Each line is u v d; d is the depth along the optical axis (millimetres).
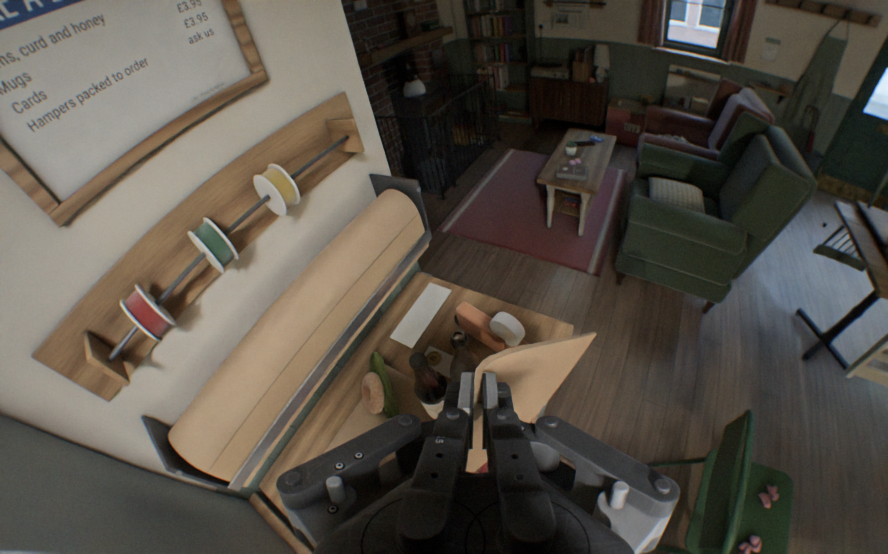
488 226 2376
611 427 1346
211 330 423
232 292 444
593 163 2006
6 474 131
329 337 504
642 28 2255
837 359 1175
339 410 668
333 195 576
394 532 68
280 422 439
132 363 305
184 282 358
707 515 572
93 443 263
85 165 211
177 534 272
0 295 160
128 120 237
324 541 64
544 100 3069
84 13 155
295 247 535
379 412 626
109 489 234
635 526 70
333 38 440
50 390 213
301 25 381
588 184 1851
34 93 146
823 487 858
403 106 2596
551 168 2016
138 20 200
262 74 356
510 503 69
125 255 275
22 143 151
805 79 1675
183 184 328
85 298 238
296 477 82
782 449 1039
